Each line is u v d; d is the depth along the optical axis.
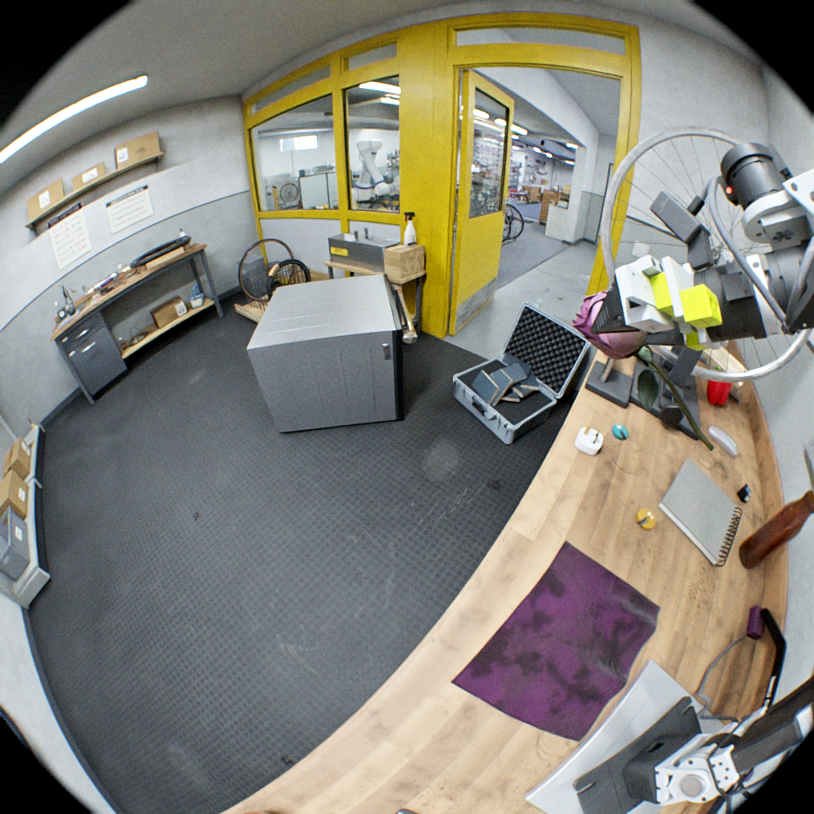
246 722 0.709
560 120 2.508
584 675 0.268
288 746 0.667
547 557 0.405
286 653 0.956
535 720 0.242
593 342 0.267
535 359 1.843
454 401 1.960
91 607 0.852
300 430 1.786
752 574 0.303
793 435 0.356
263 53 1.005
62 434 1.704
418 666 0.308
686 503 0.424
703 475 0.463
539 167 10.776
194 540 1.261
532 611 0.349
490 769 0.200
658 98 0.539
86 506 1.276
